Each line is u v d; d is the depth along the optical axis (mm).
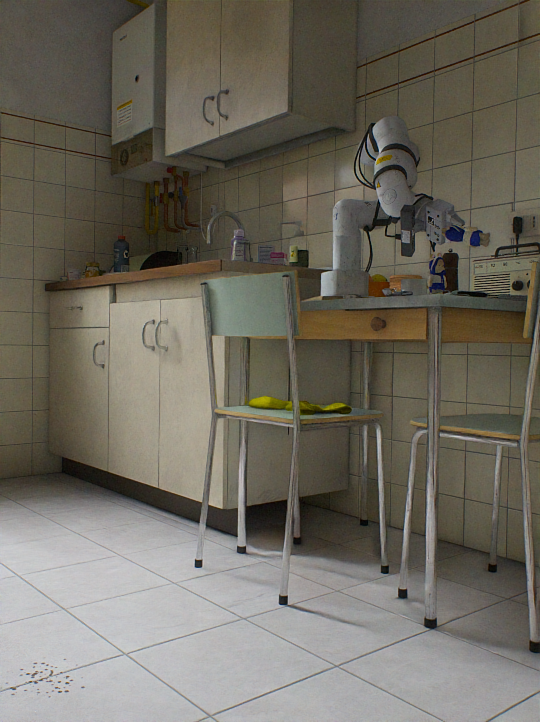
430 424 1588
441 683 1337
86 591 1797
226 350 2256
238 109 2603
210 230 2881
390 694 1294
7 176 3199
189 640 1512
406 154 1735
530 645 1482
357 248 1986
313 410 1862
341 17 2536
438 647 1496
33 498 2835
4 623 1589
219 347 2272
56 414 3275
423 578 1936
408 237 1647
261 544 2238
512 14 2108
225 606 1709
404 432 2431
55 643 1487
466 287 2236
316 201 2765
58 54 3340
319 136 2705
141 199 3633
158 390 2567
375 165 1719
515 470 2106
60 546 2184
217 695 1279
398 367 2450
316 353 2505
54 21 3323
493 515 1987
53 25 3321
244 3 2572
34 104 3274
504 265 1965
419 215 1666
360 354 2588
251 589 1829
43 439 3338
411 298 1583
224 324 1927
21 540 2243
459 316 1653
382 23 2510
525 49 2076
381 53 2505
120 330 2789
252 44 2537
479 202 2198
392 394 2473
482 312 1712
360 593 1812
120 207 3559
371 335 1737
